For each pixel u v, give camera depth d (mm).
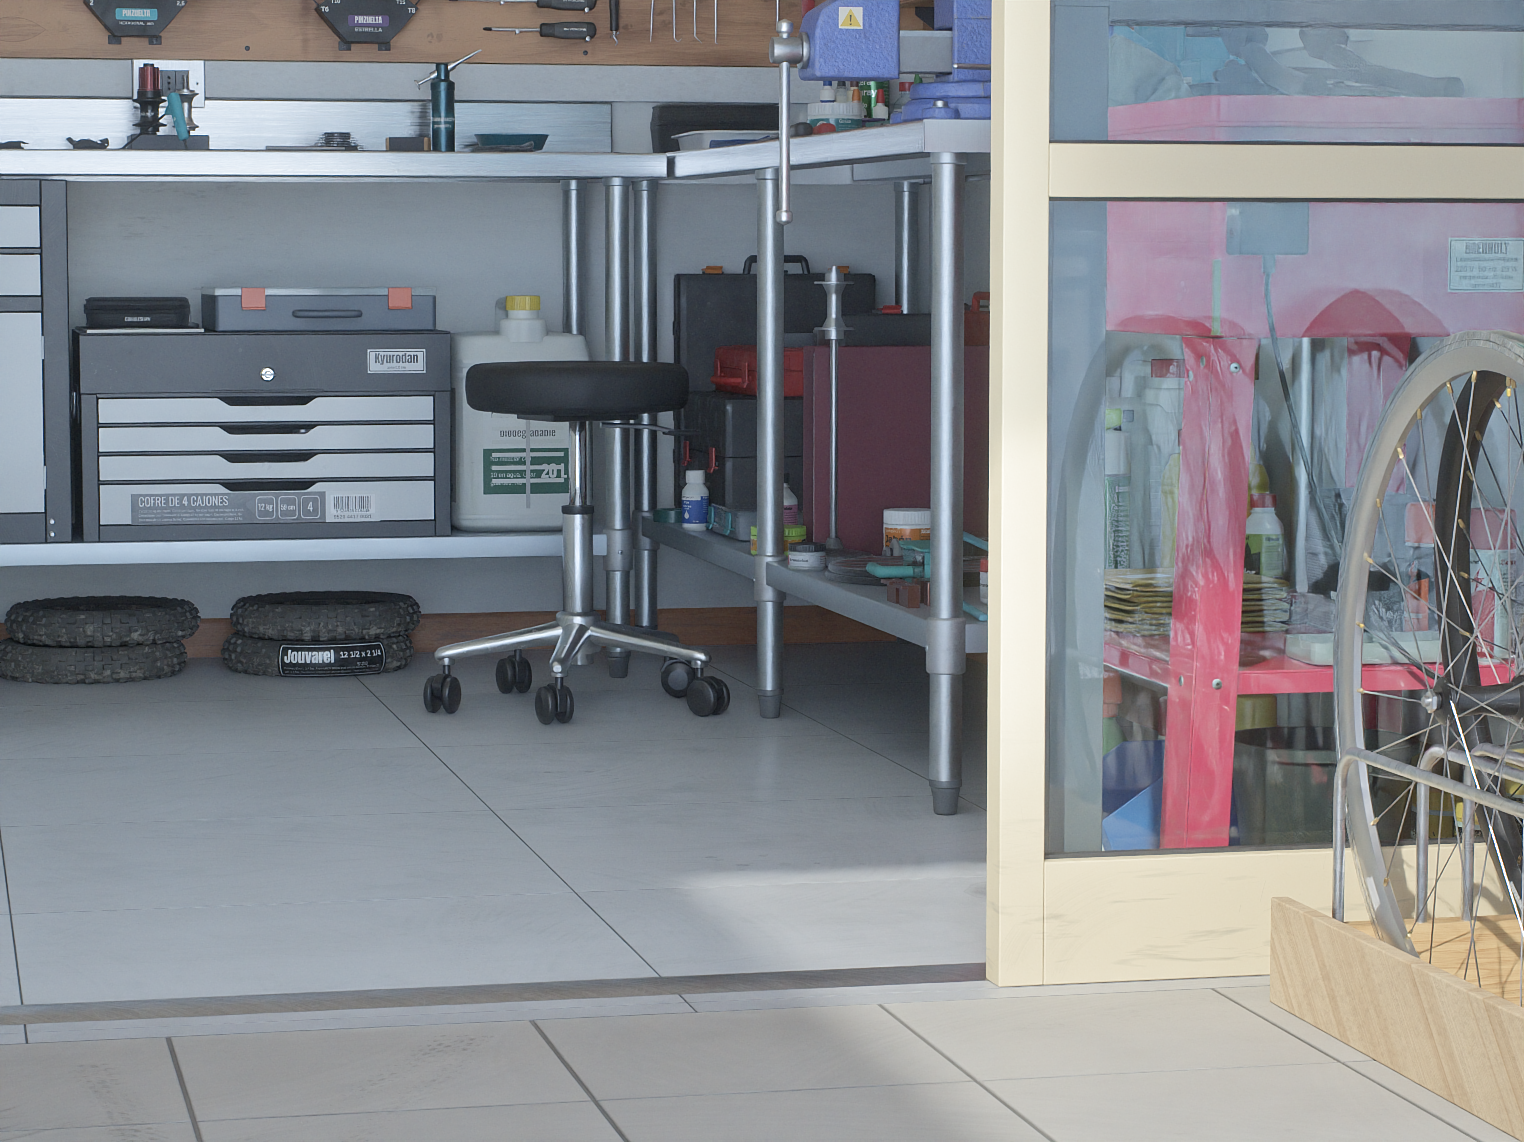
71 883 4082
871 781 4874
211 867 4189
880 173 6356
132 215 6290
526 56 6400
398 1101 3034
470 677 6069
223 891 4031
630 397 5466
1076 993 3478
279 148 5966
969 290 6356
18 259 5791
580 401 5444
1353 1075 3131
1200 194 3482
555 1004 3426
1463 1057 3002
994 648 3497
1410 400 3257
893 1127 2944
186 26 6265
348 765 5024
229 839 4389
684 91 6455
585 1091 3076
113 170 5774
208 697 5793
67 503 5838
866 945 3719
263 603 6136
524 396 5458
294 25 6306
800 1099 3041
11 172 5739
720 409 6134
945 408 4527
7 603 6298
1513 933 3381
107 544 5854
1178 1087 3086
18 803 4676
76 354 5960
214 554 5893
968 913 3900
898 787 4820
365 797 4729
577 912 3904
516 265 6445
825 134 4949
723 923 3841
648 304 6425
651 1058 3196
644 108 6472
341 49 6323
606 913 3899
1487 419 3305
